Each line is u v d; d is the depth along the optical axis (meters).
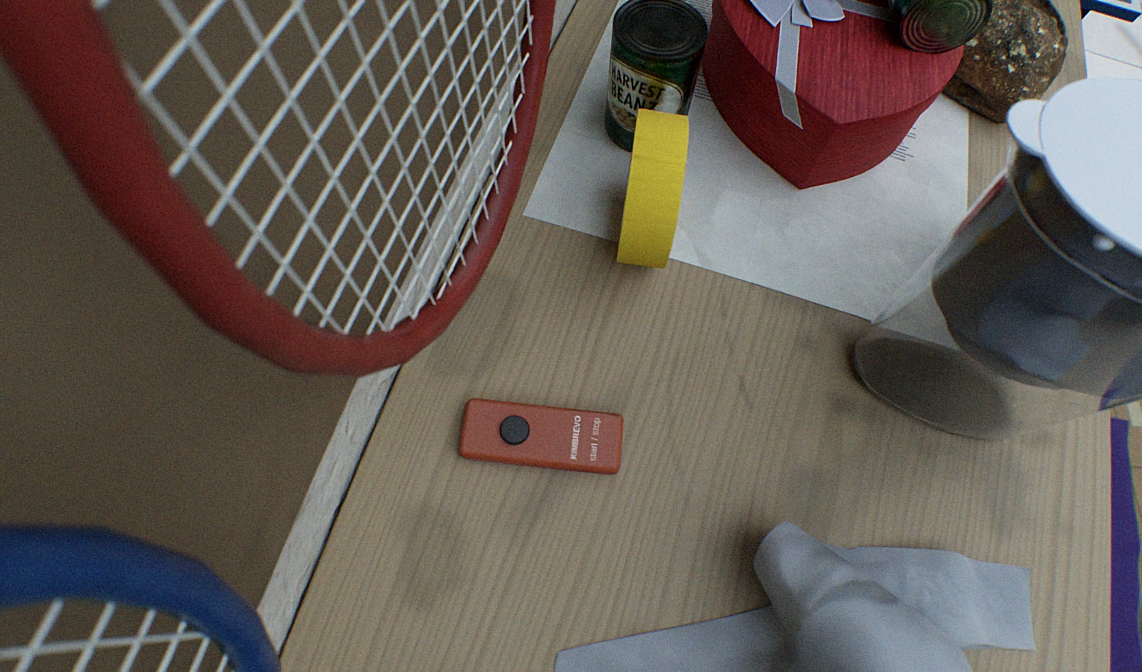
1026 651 0.388
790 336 0.472
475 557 0.404
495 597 0.395
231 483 0.244
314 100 0.224
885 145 0.503
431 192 0.364
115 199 0.107
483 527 0.412
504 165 0.348
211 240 0.133
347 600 0.390
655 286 0.484
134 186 0.108
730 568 0.407
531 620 0.391
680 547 0.411
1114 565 1.260
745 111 0.513
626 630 0.390
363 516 0.411
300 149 0.226
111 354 0.164
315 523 0.389
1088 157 0.232
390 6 0.252
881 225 0.514
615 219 0.505
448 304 0.308
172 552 0.154
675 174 0.394
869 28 0.483
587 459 0.416
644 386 0.453
